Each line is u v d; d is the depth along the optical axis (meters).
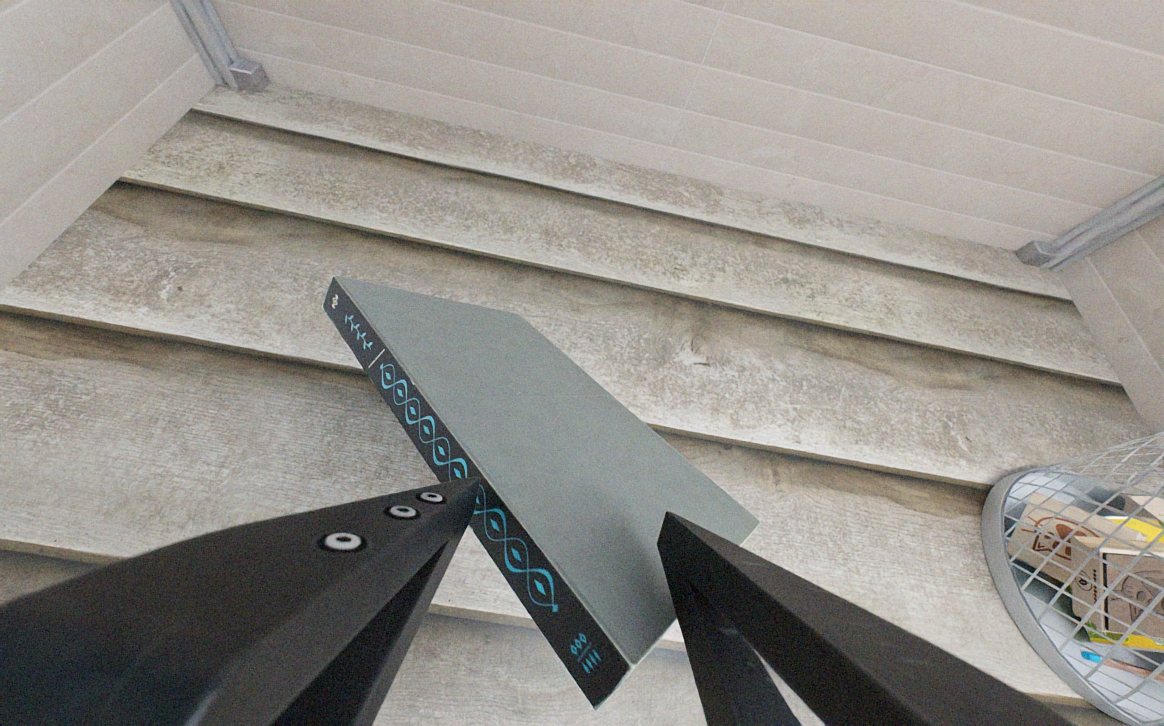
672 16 0.454
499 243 0.504
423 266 0.471
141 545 0.311
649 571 0.104
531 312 0.463
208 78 0.550
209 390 0.371
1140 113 0.475
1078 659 0.373
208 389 0.371
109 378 0.363
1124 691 0.366
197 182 0.479
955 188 0.581
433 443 0.119
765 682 0.074
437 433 0.118
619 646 0.080
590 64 0.507
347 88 0.573
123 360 0.372
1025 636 0.374
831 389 0.475
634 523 0.119
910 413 0.476
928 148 0.539
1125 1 0.397
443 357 0.151
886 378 0.495
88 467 0.329
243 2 0.498
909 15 0.427
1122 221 0.559
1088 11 0.407
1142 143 0.501
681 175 0.621
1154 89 0.454
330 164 0.524
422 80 0.550
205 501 0.330
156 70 0.483
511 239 0.510
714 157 0.589
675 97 0.526
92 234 0.427
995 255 0.644
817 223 0.615
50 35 0.385
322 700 0.060
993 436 0.478
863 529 0.402
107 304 0.394
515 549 0.097
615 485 0.133
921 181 0.579
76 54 0.407
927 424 0.472
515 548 0.097
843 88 0.493
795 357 0.489
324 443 0.365
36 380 0.354
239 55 0.554
